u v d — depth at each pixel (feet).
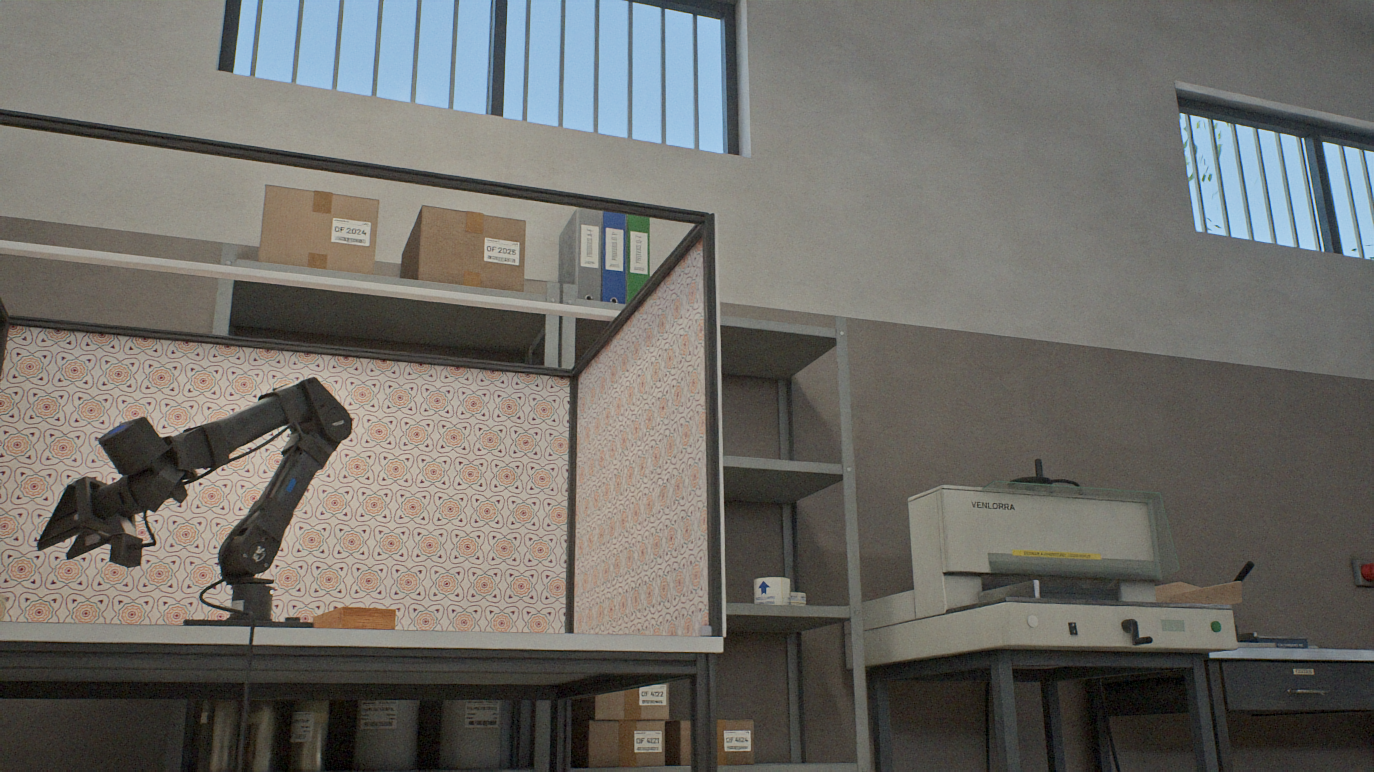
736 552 12.628
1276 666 12.025
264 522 6.129
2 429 8.882
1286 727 14.424
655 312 8.513
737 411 13.102
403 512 9.719
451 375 10.182
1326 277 16.864
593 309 9.222
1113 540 11.413
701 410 7.417
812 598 12.777
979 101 15.577
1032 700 13.339
